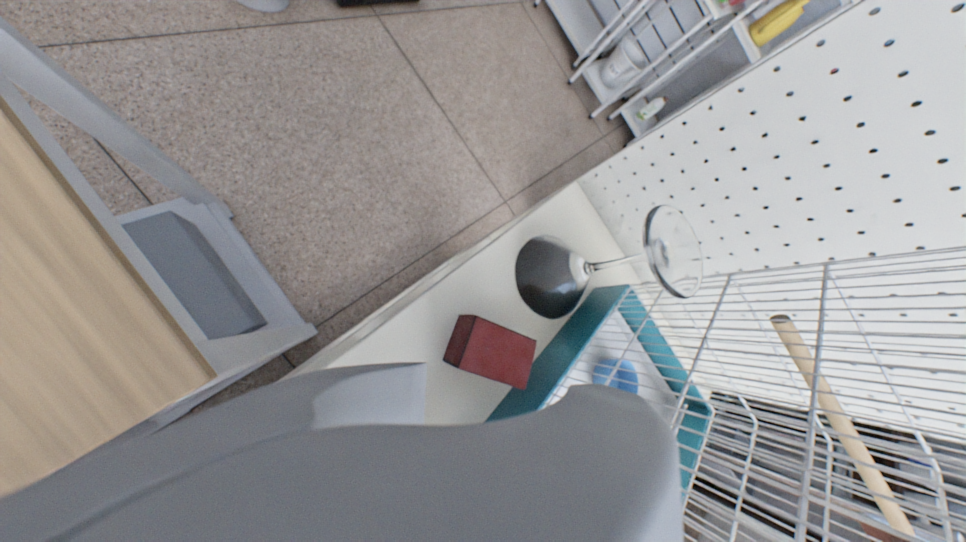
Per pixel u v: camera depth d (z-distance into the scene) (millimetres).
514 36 1562
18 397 174
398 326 262
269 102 896
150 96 759
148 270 237
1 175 189
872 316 279
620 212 413
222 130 820
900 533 92
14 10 673
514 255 345
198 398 588
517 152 1377
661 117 1971
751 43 1214
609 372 362
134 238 519
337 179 944
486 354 245
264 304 665
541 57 1640
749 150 272
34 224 191
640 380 393
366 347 245
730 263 345
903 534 92
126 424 191
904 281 249
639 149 344
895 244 241
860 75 205
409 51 1199
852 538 1032
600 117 1802
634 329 386
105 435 186
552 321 351
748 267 333
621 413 59
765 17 1168
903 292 254
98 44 732
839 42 204
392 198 1021
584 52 1659
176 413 569
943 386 271
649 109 1651
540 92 1565
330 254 885
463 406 275
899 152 212
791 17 1122
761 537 1164
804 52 217
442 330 281
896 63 193
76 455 179
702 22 1165
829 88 218
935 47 180
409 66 1183
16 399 173
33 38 678
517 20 1607
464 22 1397
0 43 276
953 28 173
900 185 221
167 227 543
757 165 275
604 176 398
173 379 206
